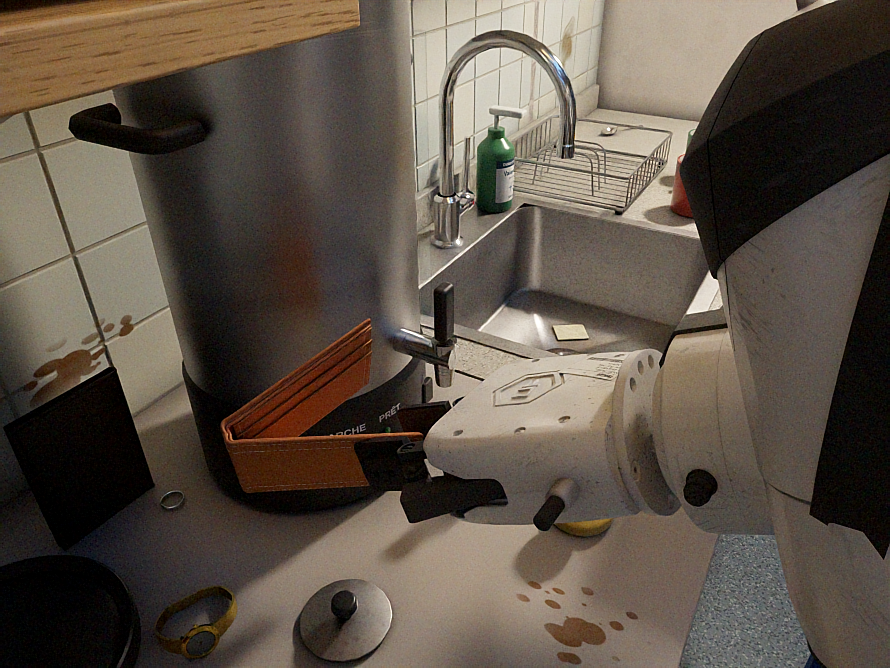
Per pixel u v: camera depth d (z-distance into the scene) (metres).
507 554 0.602
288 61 0.431
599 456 0.280
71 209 0.633
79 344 0.677
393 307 0.579
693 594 0.567
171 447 0.720
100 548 0.610
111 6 0.213
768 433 0.168
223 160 0.458
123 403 0.614
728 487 0.254
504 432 0.306
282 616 0.552
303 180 0.474
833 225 0.138
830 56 0.133
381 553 0.604
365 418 0.601
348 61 0.452
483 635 0.537
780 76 0.142
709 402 0.256
